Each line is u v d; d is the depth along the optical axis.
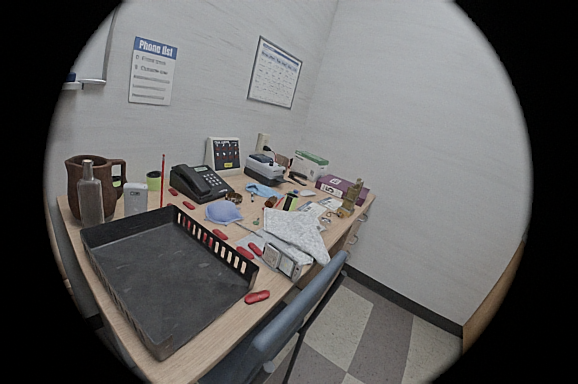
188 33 0.743
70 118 0.542
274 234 0.712
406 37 1.248
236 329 0.392
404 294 1.505
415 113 1.305
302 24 1.235
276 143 1.516
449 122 1.207
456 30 1.079
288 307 0.404
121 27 0.554
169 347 0.297
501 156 1.075
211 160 1.014
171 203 0.721
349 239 1.342
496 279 1.148
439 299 1.370
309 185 1.314
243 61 1.009
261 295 0.472
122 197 0.687
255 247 0.621
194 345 0.341
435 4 1.104
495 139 1.081
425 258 1.395
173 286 0.437
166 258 0.503
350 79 1.491
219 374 0.516
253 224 0.755
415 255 1.430
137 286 0.407
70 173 0.452
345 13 1.421
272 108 1.331
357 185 0.986
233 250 0.516
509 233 1.089
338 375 0.970
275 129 1.442
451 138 1.216
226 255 0.532
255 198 0.953
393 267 1.526
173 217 0.633
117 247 0.483
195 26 0.752
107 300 0.357
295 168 1.485
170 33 0.691
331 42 1.516
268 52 1.111
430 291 1.399
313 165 1.370
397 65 1.311
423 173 1.335
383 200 1.500
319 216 0.949
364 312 1.408
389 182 1.460
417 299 1.456
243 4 0.869
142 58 0.652
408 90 1.304
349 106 1.527
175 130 0.869
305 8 1.195
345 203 1.025
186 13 0.701
